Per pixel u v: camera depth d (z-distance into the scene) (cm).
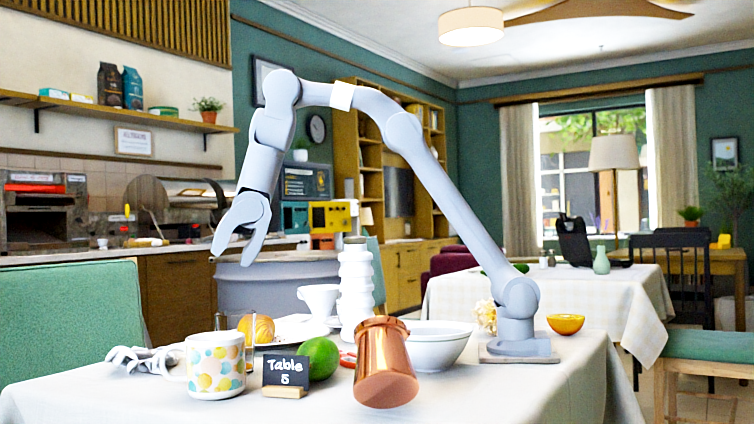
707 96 743.6
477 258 112.5
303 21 572.5
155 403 90.0
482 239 111.2
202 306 356.6
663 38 702.1
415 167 111.5
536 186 823.3
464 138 891.6
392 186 692.9
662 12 580.1
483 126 877.8
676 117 743.6
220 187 408.3
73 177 309.8
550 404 89.4
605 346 129.6
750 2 589.2
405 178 722.0
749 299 497.2
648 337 221.6
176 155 433.7
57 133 356.3
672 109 744.0
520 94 850.0
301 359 91.5
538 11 567.8
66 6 361.8
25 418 99.8
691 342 244.8
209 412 84.9
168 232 423.4
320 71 594.5
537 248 823.7
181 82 439.9
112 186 385.6
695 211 564.0
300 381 91.1
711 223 743.4
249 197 109.9
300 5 555.7
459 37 521.0
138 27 407.5
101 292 172.8
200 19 456.8
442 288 261.5
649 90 756.8
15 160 333.1
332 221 521.8
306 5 556.2
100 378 106.7
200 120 454.8
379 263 331.5
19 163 334.9
